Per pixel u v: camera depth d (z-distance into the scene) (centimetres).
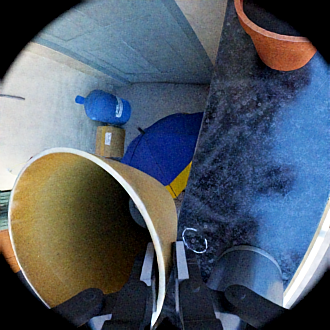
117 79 142.8
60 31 73.4
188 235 35.6
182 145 81.8
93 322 5.6
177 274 7.7
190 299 6.1
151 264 8.6
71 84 130.7
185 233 35.9
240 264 23.9
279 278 22.8
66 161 13.1
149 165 83.2
